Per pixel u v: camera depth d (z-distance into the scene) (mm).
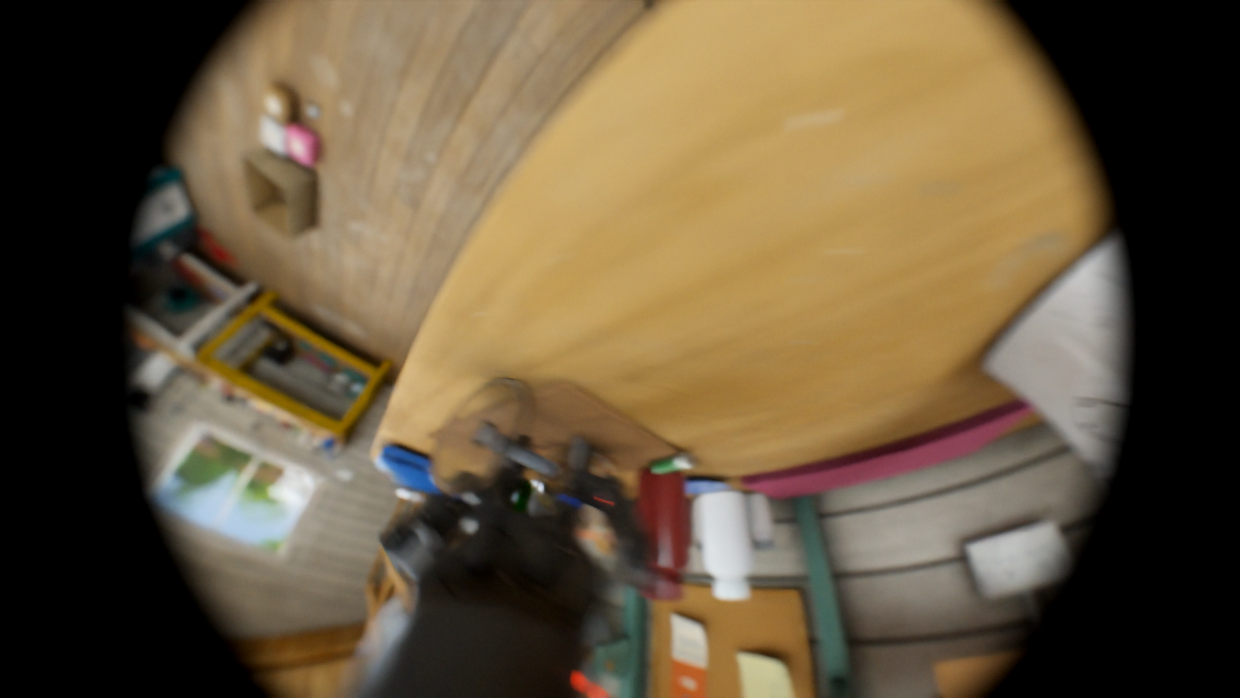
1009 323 82
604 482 133
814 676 263
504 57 531
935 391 138
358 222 912
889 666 209
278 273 1132
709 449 231
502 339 118
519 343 119
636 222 71
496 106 631
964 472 291
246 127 506
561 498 114
